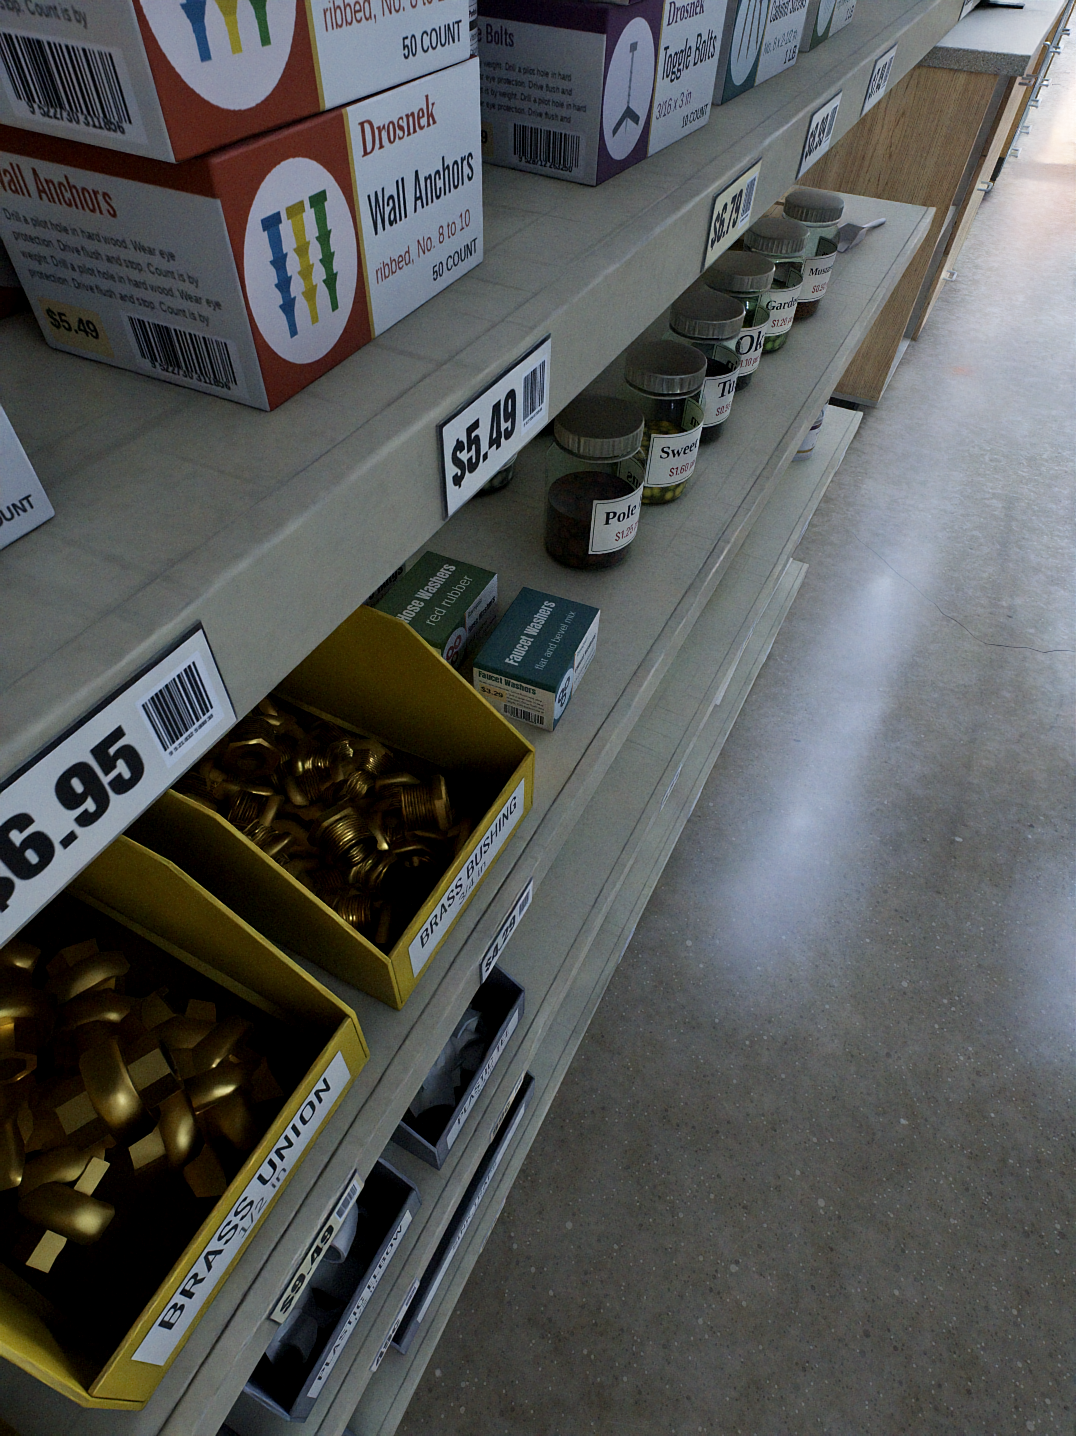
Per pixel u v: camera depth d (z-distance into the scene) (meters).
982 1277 1.060
